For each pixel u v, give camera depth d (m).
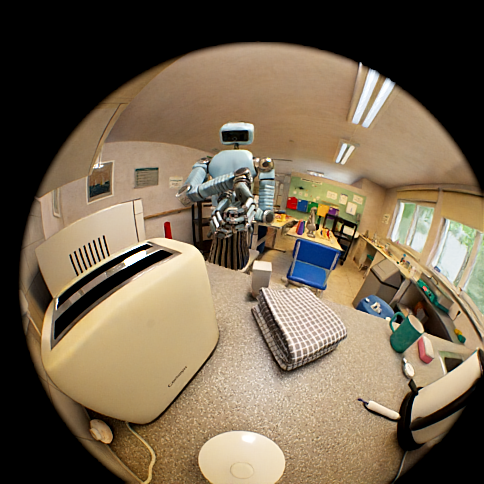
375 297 0.827
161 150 1.039
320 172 3.499
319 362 0.236
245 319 0.316
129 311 0.074
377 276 1.263
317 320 0.244
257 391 0.184
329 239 1.639
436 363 0.141
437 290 0.584
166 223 0.289
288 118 0.945
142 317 0.086
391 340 0.261
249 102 0.641
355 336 0.292
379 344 0.264
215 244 0.840
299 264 1.556
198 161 0.546
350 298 1.896
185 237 2.386
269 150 2.434
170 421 0.107
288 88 0.341
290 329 0.216
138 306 0.082
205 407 0.147
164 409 0.113
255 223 1.651
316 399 0.171
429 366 0.149
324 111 0.592
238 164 0.549
